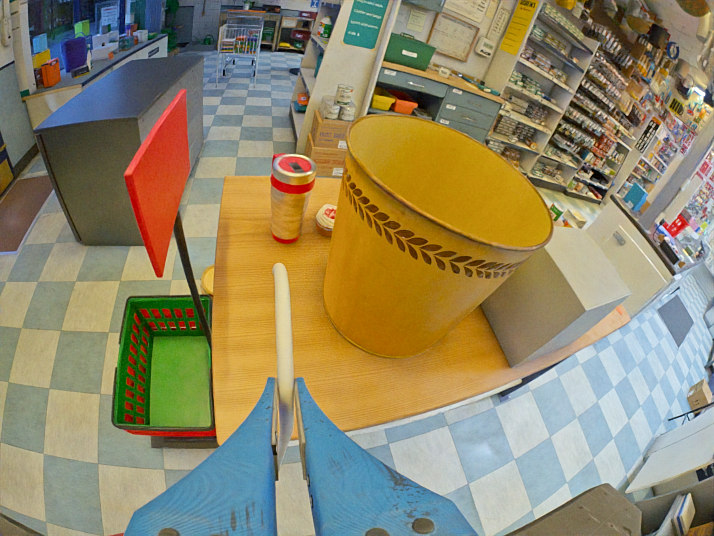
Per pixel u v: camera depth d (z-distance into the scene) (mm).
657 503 673
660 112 2848
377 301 392
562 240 507
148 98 1028
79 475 600
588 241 551
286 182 499
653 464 898
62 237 1246
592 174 3777
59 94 1429
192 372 938
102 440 739
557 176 3460
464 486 985
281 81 3738
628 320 768
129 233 1312
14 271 978
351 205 349
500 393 1337
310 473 65
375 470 65
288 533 747
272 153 2304
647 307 1823
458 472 1029
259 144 2363
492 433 1180
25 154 1458
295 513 808
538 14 1814
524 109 2730
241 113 2734
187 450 855
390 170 525
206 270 1134
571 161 3443
